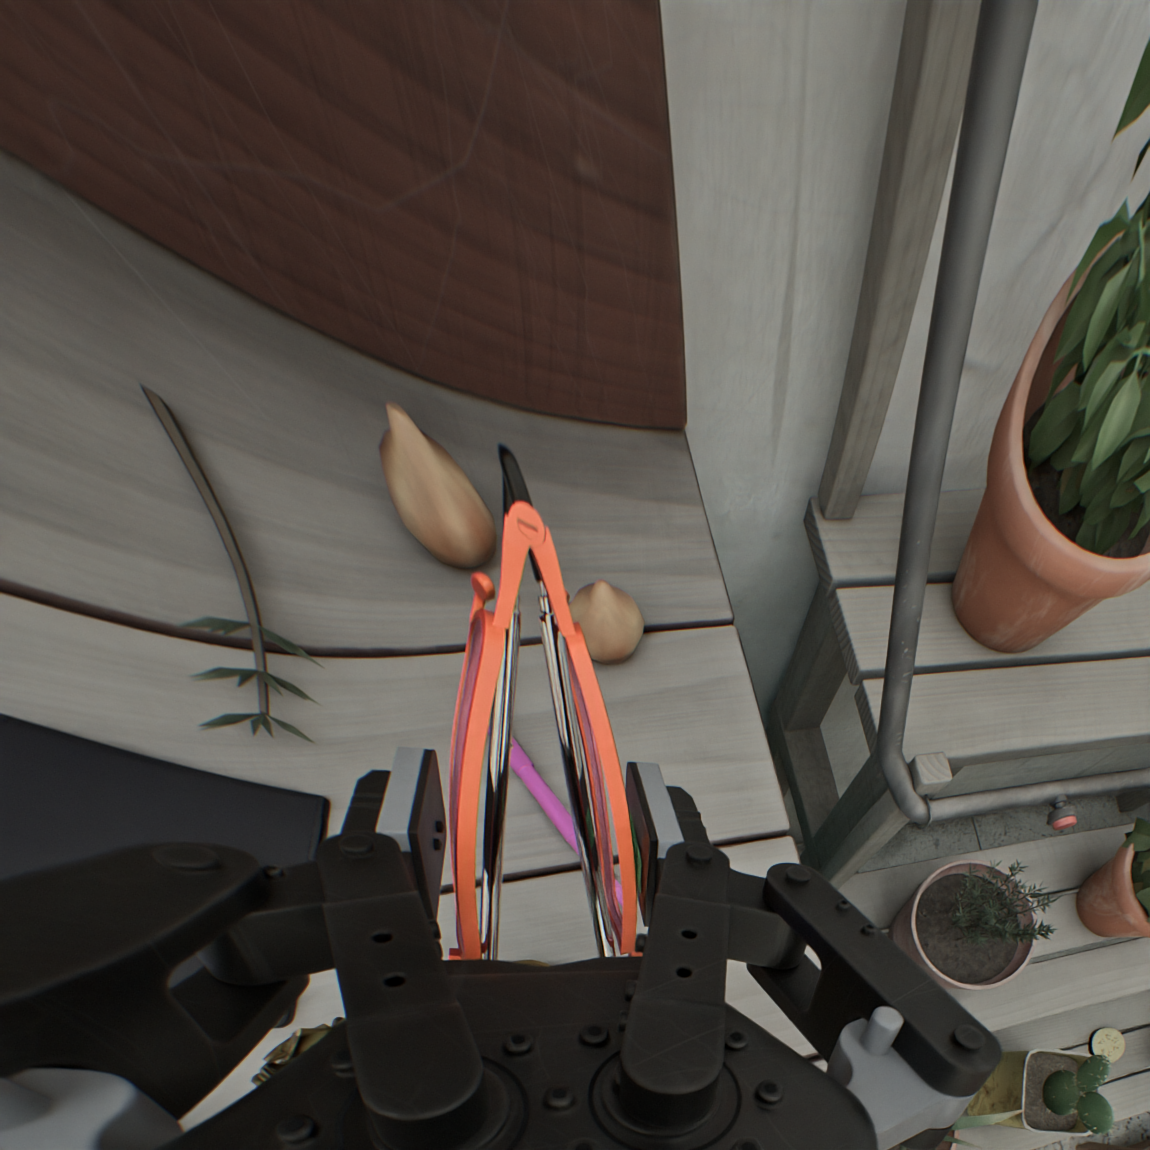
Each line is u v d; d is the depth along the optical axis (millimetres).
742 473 412
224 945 95
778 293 351
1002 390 420
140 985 80
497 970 92
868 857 535
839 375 381
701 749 350
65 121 302
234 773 298
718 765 352
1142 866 588
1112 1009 1003
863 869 1291
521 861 325
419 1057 68
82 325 309
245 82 291
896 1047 106
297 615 310
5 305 305
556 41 287
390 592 319
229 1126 67
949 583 441
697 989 89
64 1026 76
